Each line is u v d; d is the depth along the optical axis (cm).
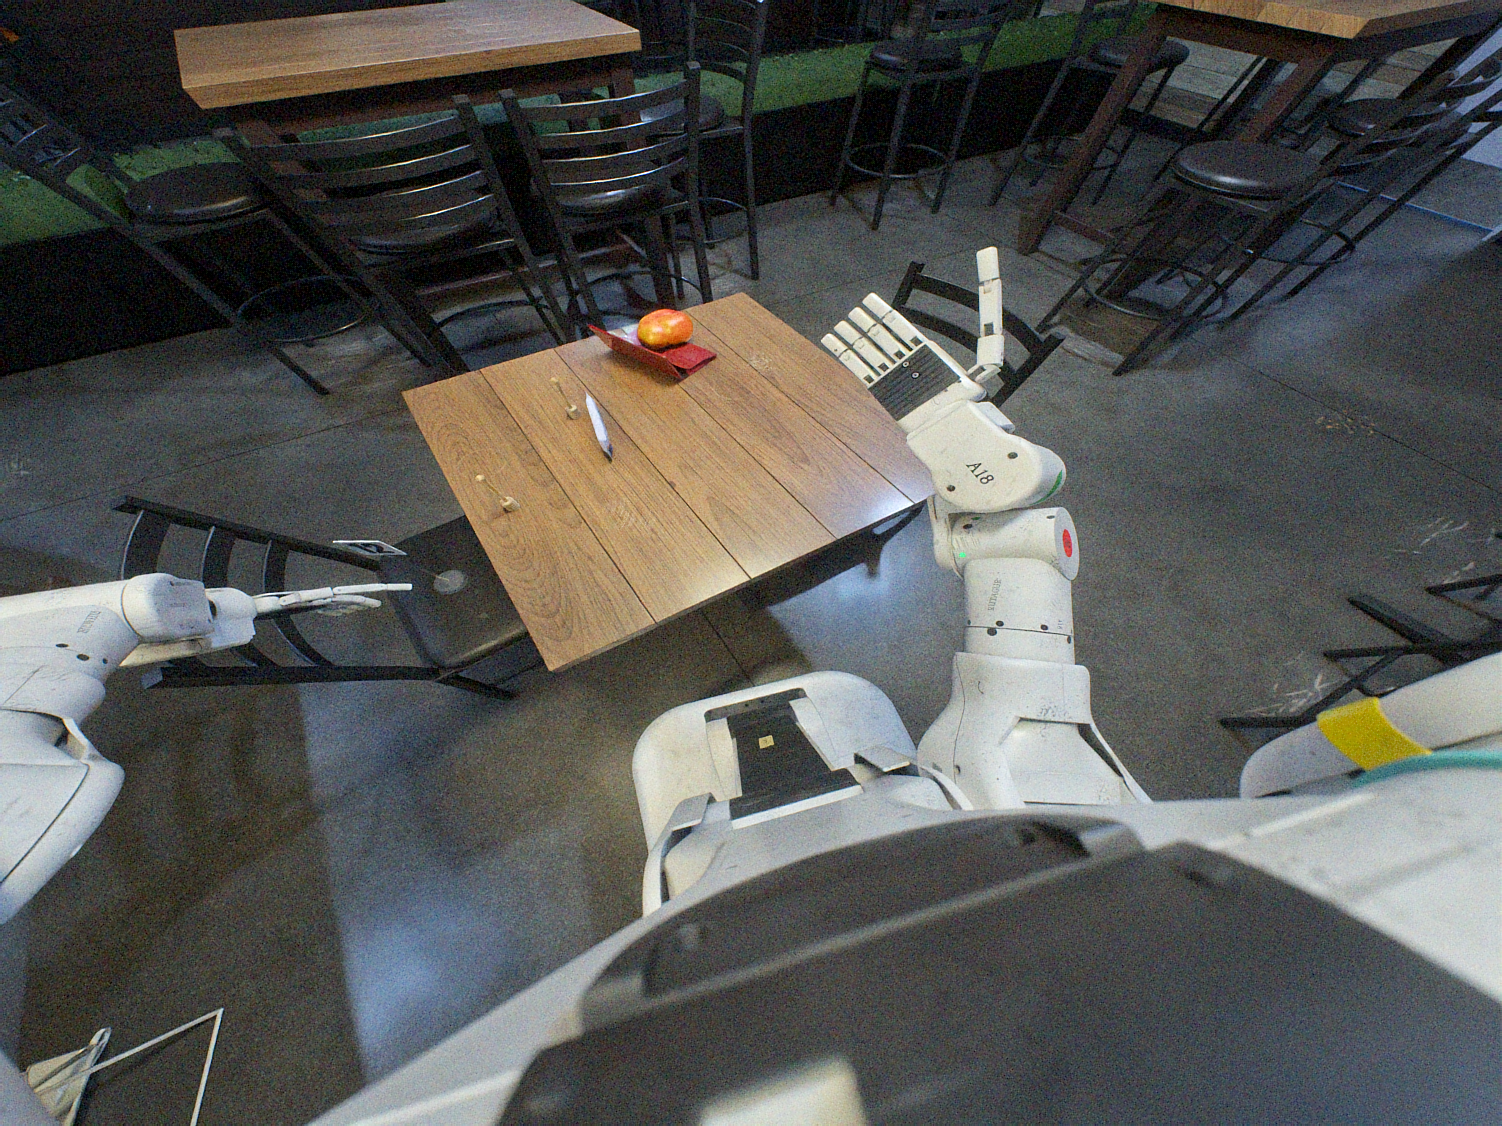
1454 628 136.2
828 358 95.1
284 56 118.7
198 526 74.3
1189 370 198.2
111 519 160.4
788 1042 6.0
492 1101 6.7
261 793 115.5
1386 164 272.2
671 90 110.7
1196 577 145.7
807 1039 6.0
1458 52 171.9
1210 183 141.1
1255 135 161.3
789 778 50.0
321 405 190.2
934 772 33.7
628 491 77.1
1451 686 13.0
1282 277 196.3
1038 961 6.4
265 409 189.2
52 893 105.1
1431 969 5.3
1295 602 141.0
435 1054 8.5
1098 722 123.1
